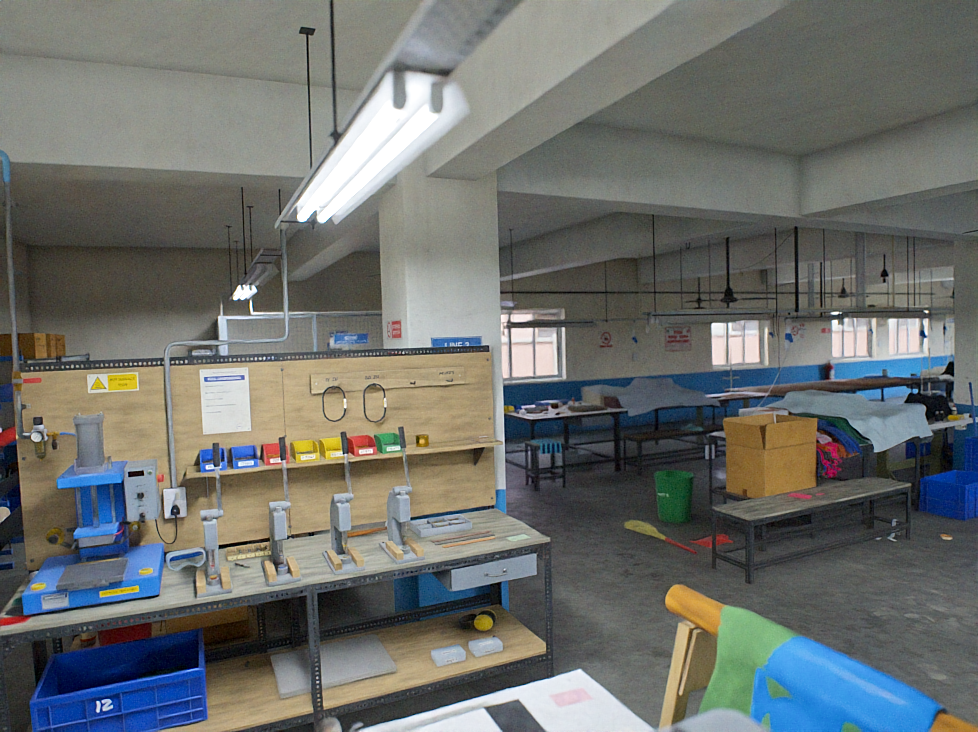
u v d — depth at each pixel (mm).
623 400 8146
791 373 13418
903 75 3255
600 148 4014
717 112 3817
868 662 3249
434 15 970
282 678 2769
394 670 2844
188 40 2675
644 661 3379
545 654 3015
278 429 3062
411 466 3343
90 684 2651
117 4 2349
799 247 8507
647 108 3727
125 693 2382
